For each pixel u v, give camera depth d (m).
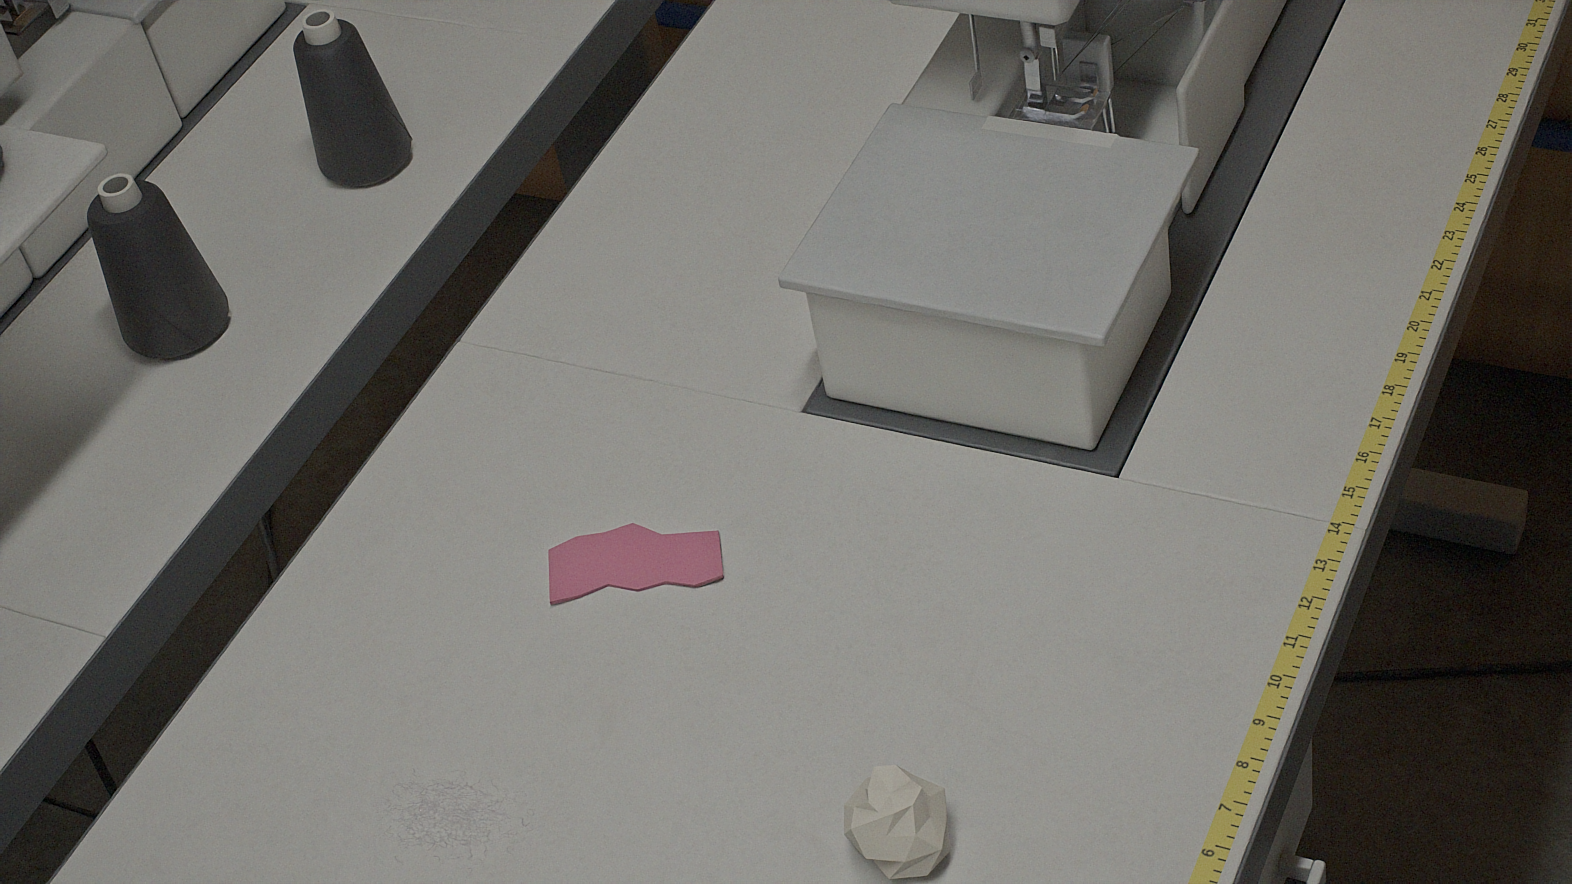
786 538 1.229
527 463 1.300
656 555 1.232
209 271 1.408
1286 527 1.180
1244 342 1.278
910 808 1.042
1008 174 1.260
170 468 1.344
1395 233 1.320
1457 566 2.128
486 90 1.559
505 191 1.529
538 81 1.557
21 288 1.473
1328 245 1.322
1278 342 1.273
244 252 1.476
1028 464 1.239
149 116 1.549
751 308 1.362
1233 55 1.366
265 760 1.178
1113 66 1.436
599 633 1.203
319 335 1.407
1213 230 1.348
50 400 1.404
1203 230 1.349
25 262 1.474
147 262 1.363
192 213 1.514
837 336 1.257
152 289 1.373
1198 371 1.268
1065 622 1.159
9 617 1.279
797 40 1.543
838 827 1.094
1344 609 1.147
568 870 1.101
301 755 1.177
